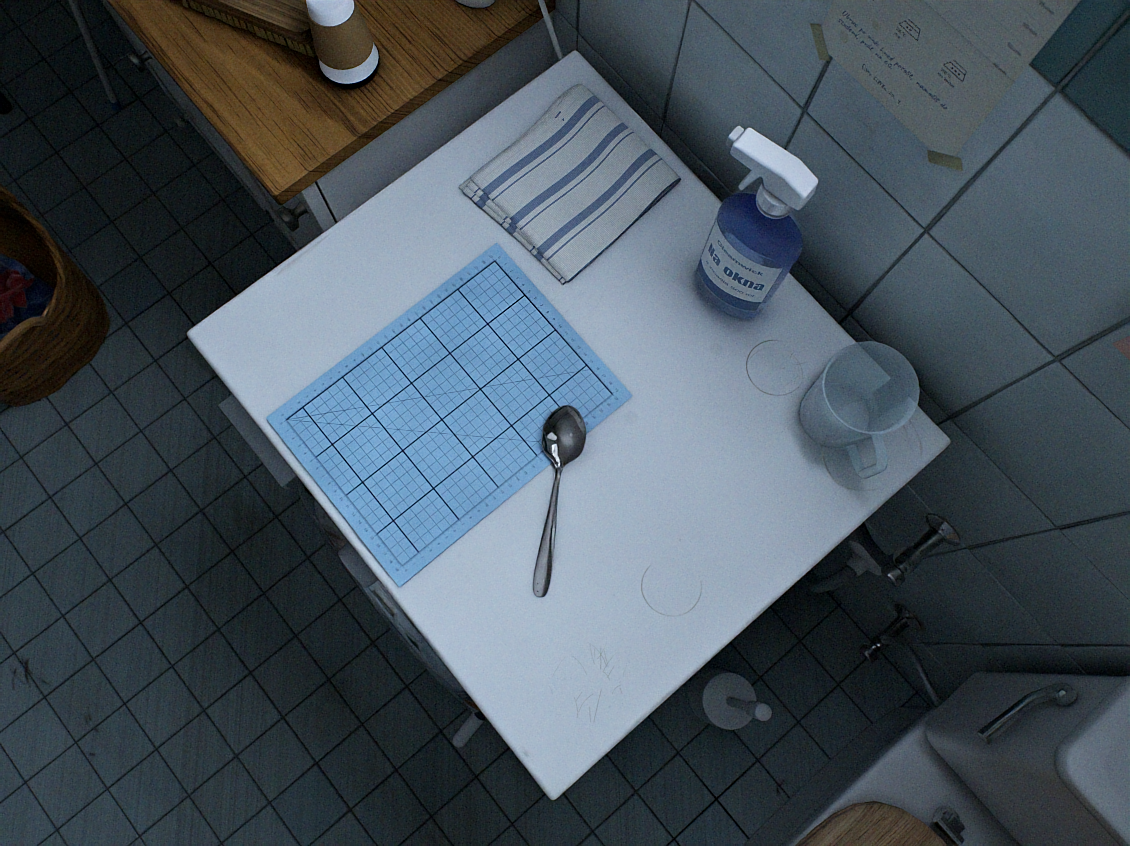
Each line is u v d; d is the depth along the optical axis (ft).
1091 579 3.072
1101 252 2.099
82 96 6.359
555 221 3.114
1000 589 3.677
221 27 3.315
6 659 5.458
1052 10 1.794
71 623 5.506
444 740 5.368
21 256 6.042
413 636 3.449
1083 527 2.900
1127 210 1.966
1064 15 1.780
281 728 5.375
